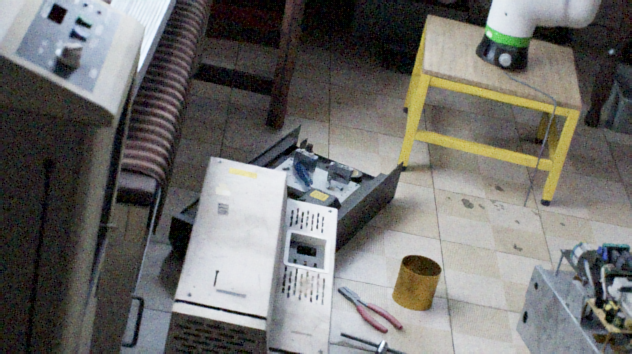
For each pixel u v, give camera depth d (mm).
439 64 4161
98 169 2092
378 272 3698
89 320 2425
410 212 4033
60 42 2138
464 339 3499
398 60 5027
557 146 4194
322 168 3997
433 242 3905
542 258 3958
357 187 3907
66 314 2189
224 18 4805
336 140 4349
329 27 5181
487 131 4653
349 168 3895
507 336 3554
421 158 4364
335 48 5013
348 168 3896
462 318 3585
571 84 4245
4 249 2143
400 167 4028
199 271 2702
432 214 4051
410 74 4928
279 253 2928
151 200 2638
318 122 4436
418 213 4038
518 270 3867
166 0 3266
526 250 3979
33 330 2204
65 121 2051
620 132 4883
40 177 2090
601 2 4664
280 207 2994
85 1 2308
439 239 3928
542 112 4896
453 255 3864
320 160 4039
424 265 3623
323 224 3189
